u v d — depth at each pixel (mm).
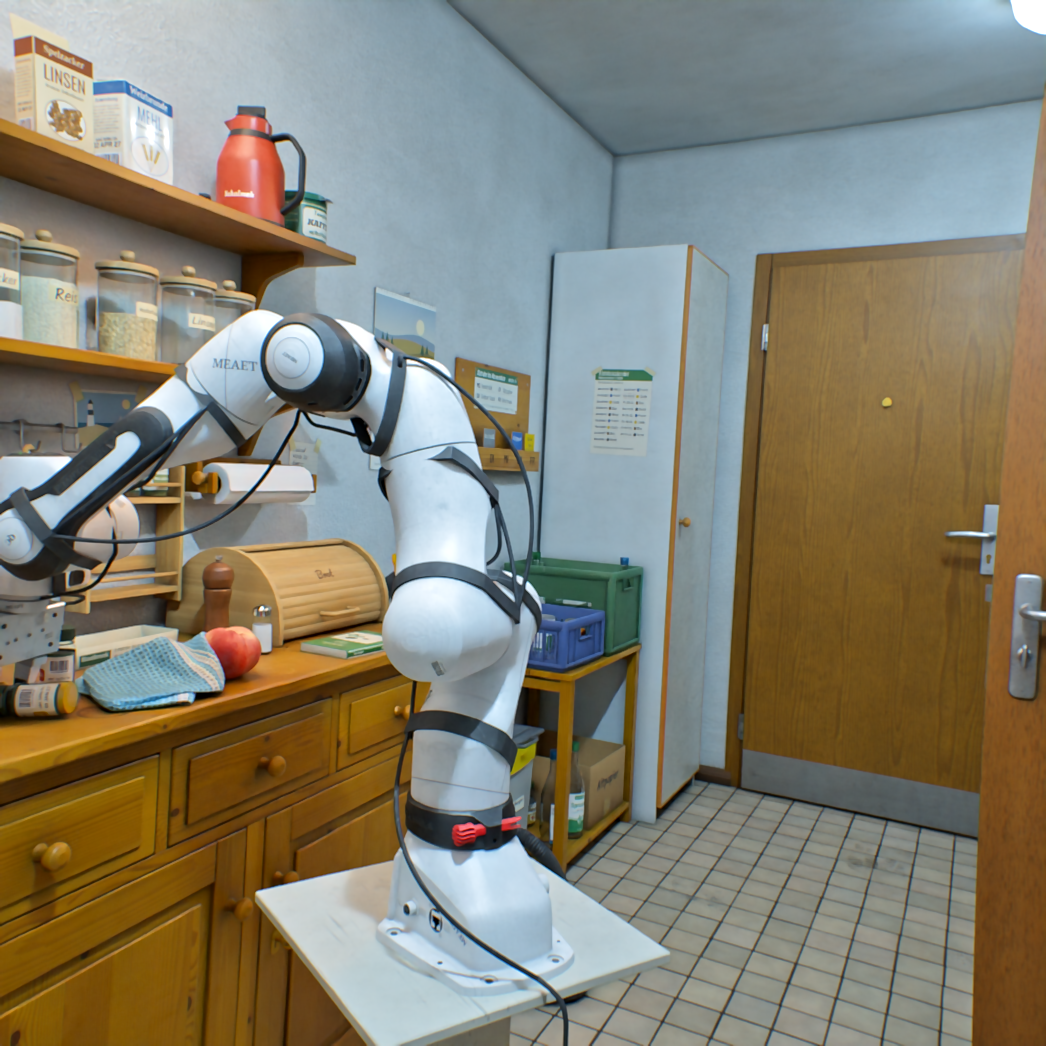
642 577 3274
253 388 1102
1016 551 1737
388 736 1826
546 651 3005
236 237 1864
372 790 1800
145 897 1325
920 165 3410
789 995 2307
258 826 1520
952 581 3376
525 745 2601
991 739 1765
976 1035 1800
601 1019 2159
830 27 2770
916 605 3428
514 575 1059
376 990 936
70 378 1688
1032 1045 1760
